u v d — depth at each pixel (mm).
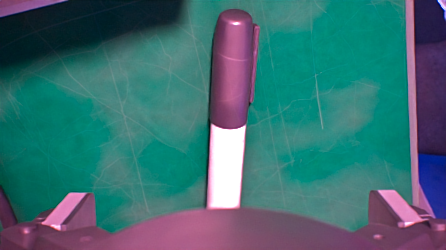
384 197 204
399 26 291
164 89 300
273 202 337
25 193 326
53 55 289
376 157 326
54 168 319
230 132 296
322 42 293
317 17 287
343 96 308
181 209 336
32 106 301
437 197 1190
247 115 298
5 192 325
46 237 151
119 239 92
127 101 303
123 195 330
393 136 321
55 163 318
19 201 328
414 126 321
